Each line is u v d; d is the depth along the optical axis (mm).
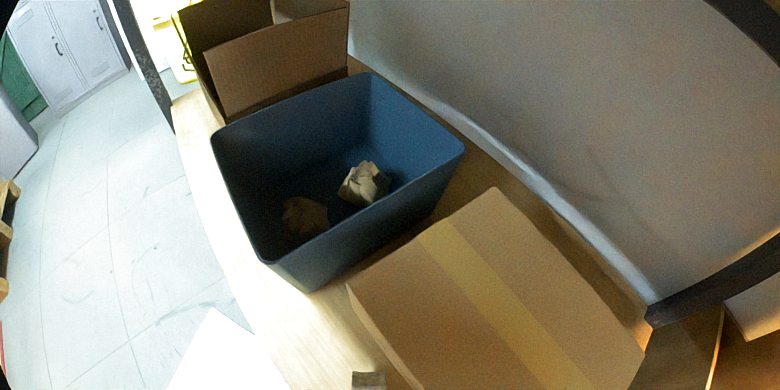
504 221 353
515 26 441
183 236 739
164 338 554
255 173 449
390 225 395
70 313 484
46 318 429
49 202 677
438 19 563
